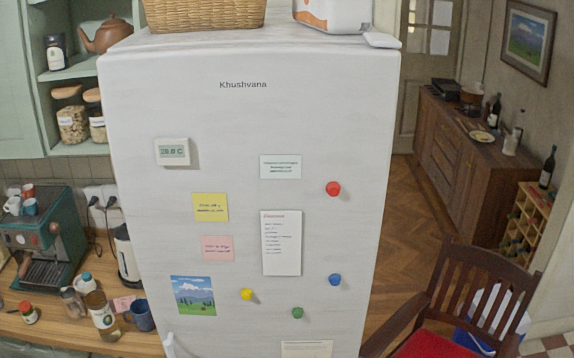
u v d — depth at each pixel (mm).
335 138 843
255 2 875
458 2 3721
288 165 869
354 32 859
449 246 1709
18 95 1101
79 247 1585
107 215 1719
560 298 2105
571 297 2112
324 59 762
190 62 757
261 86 786
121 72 760
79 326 1303
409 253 3095
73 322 1315
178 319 1104
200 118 815
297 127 829
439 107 3409
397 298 2687
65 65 1143
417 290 2746
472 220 2782
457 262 1720
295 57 759
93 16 1286
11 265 1541
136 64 753
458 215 3034
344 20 831
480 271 1673
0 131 1166
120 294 1465
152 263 1000
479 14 3407
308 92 794
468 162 2789
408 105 4270
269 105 805
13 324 1257
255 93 792
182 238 961
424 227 3382
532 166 2503
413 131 4425
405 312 1745
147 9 866
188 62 757
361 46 778
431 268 2939
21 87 1089
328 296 1062
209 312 1086
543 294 2042
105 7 1273
